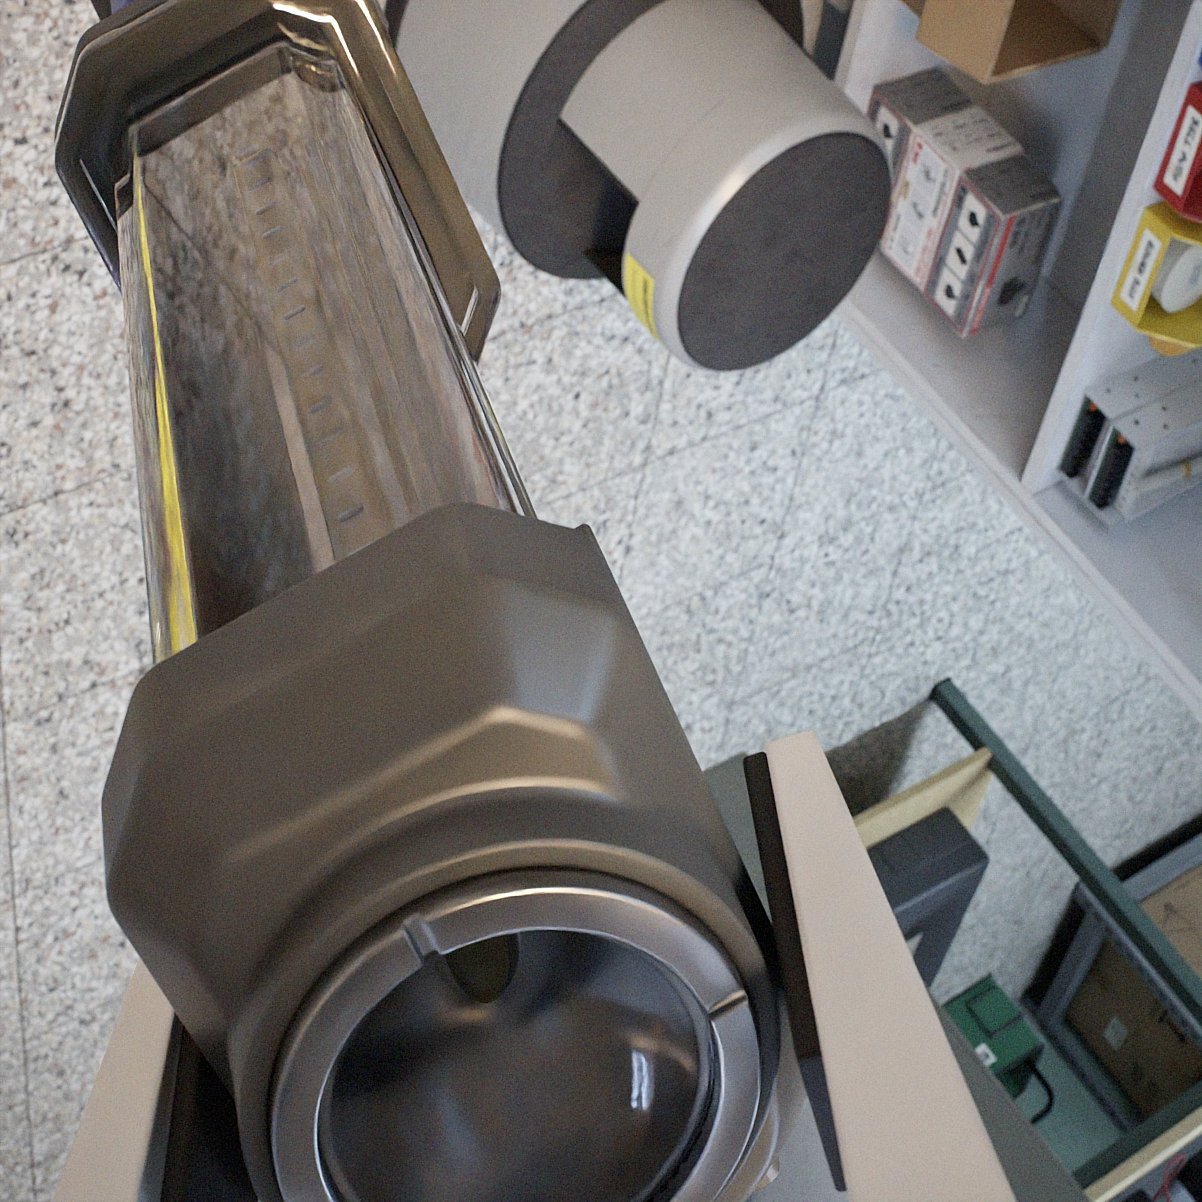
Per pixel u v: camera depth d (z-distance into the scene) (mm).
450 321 234
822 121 1937
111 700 2542
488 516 153
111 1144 152
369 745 143
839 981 143
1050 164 2373
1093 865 3672
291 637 149
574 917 141
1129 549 2175
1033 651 4048
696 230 1926
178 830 144
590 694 145
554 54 1981
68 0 1890
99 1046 3000
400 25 2095
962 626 3792
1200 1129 3370
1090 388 2125
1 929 2694
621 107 1974
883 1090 133
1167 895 5127
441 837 141
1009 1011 5016
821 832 158
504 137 2021
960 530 3556
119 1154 151
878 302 2355
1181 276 1992
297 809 142
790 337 2106
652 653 3215
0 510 2238
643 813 148
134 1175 149
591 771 145
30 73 1915
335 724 143
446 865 139
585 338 2644
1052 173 2375
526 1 1995
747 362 2090
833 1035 139
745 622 3322
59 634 2414
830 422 3103
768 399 2969
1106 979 5159
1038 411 2286
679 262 1942
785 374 2955
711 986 146
